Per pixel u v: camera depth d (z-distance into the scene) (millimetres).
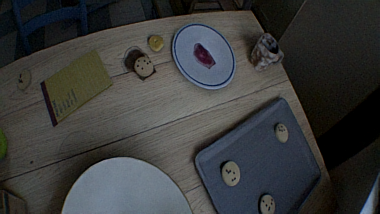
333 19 1194
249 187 585
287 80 815
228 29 815
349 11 1057
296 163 666
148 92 610
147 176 453
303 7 1408
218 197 549
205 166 573
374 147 974
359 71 1090
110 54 621
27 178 410
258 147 645
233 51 745
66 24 1476
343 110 1269
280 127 683
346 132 1888
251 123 657
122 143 533
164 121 591
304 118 761
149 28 703
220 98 675
